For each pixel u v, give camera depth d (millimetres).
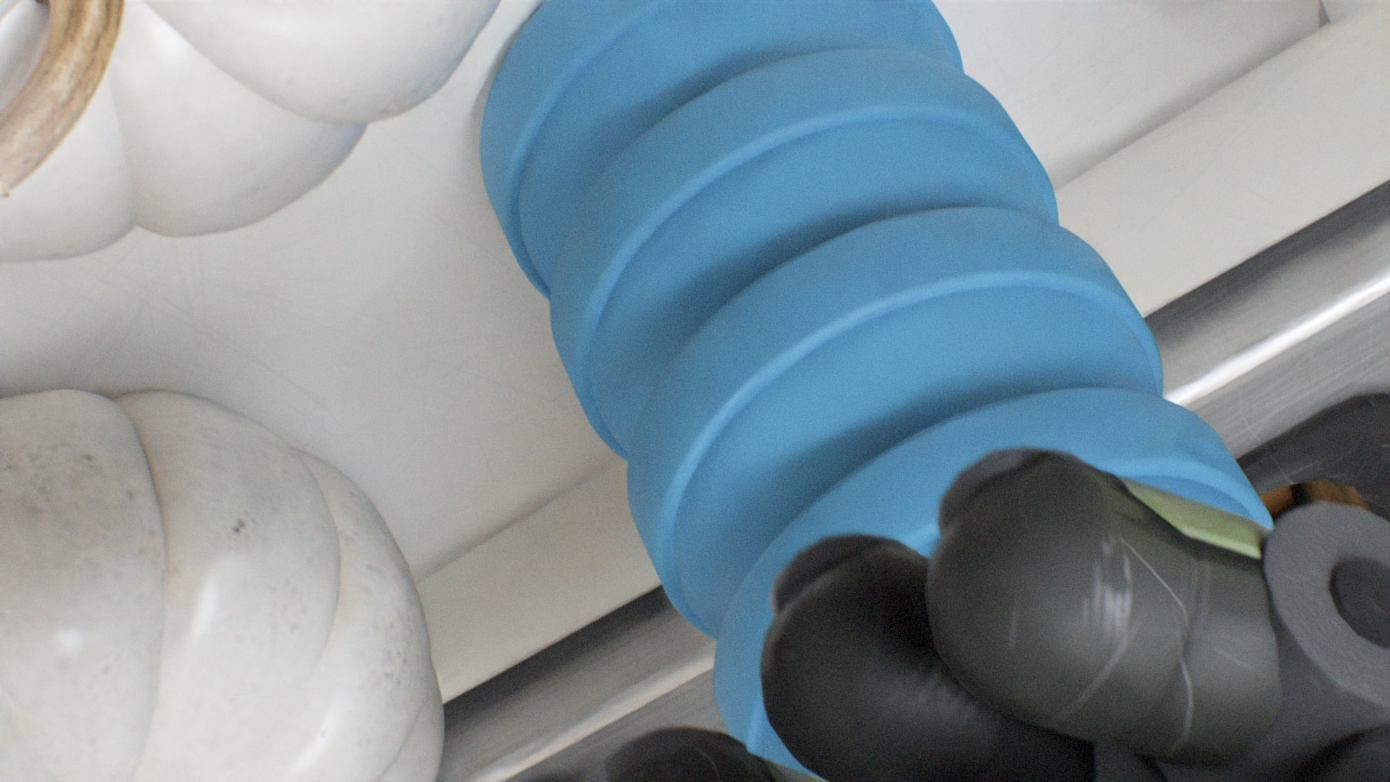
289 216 399
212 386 419
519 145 383
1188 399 490
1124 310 348
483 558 473
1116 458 313
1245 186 475
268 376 421
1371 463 521
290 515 387
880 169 352
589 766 504
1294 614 142
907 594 154
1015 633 140
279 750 387
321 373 425
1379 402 508
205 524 377
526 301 430
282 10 286
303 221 400
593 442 461
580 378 371
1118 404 321
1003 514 142
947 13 418
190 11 285
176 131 292
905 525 309
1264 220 484
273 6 286
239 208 308
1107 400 321
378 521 410
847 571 156
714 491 337
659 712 499
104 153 294
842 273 334
